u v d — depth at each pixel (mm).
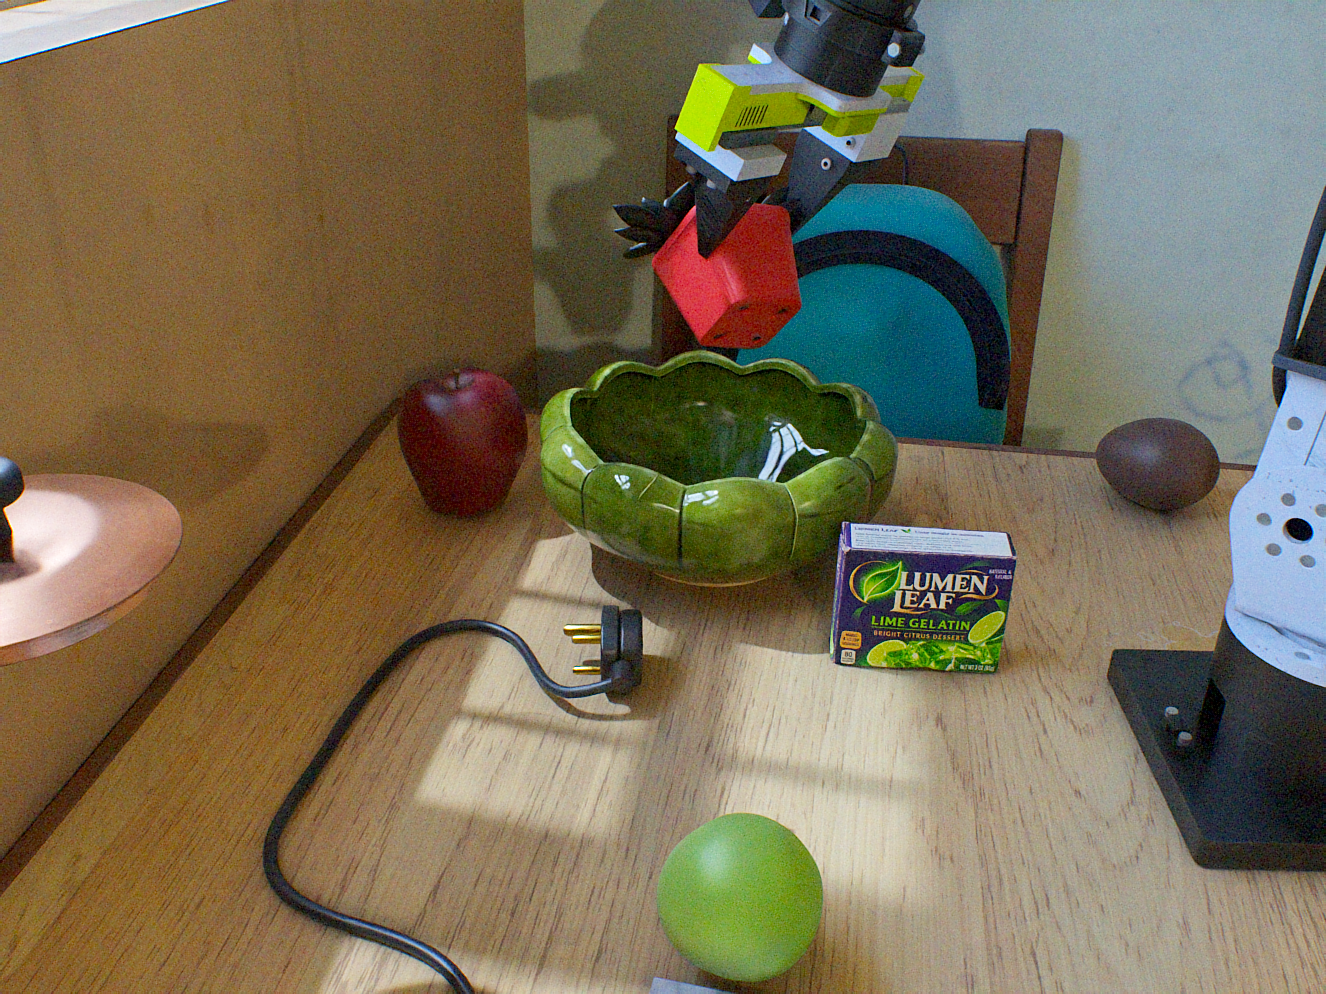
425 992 482
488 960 496
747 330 688
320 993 481
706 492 660
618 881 534
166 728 617
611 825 564
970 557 635
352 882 531
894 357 1120
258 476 777
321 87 819
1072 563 771
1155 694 630
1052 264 1323
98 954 495
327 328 862
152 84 625
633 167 1339
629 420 829
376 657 672
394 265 979
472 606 717
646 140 1324
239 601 717
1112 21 1207
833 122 625
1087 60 1226
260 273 757
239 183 721
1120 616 720
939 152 1255
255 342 758
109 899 520
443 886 530
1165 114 1239
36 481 404
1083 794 588
